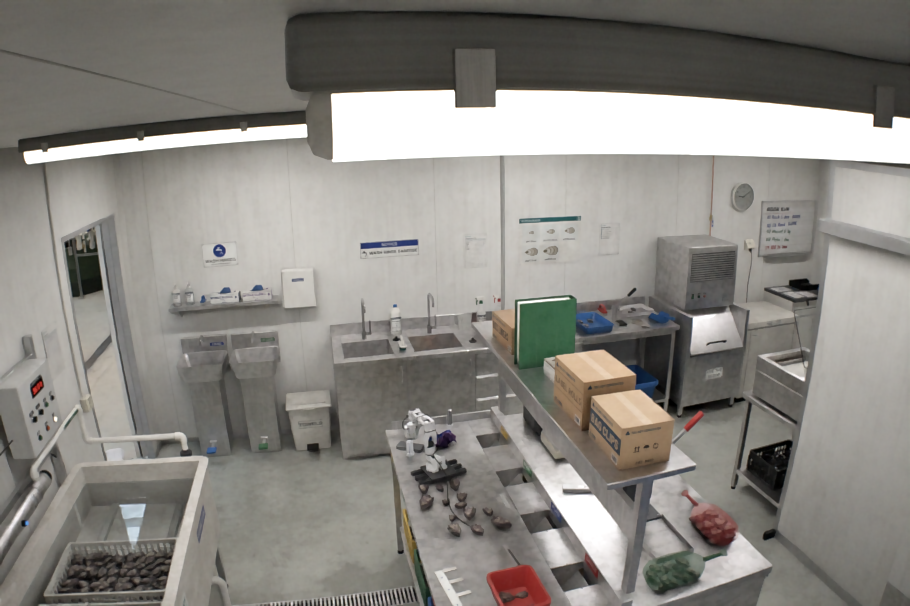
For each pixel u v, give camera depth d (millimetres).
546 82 341
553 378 2649
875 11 246
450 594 2213
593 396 2142
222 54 448
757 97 372
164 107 1070
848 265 2932
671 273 5446
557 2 302
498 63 334
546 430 2854
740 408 5462
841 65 386
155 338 4904
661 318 5257
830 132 398
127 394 4686
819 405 3204
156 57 420
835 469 3058
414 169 5030
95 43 324
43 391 2568
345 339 5125
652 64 353
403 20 320
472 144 355
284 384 5245
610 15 334
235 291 4890
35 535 2410
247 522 4062
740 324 5325
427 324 5365
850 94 390
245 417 5243
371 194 5006
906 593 2430
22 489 2411
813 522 3222
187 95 838
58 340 3143
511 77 336
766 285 6107
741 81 368
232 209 4794
